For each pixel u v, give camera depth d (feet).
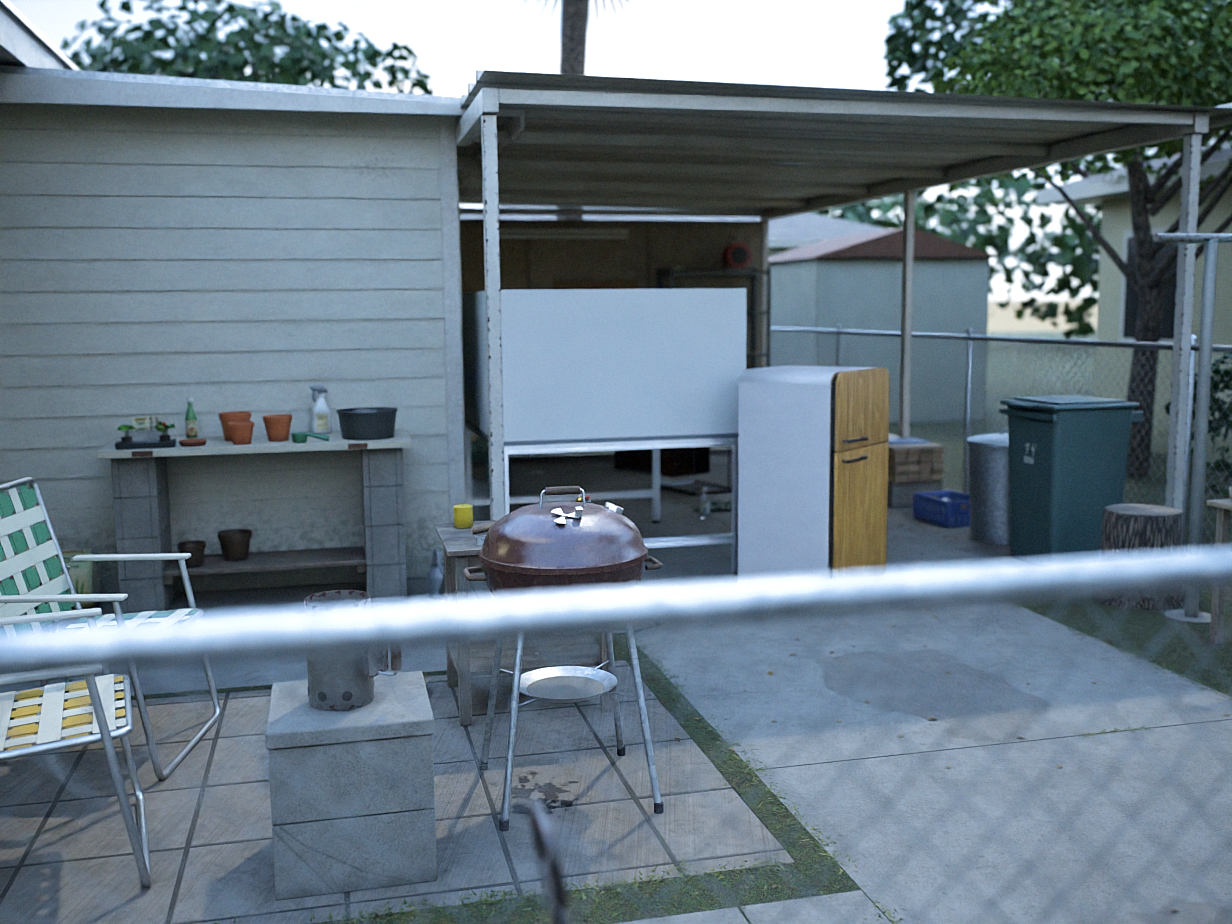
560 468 34.069
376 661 9.669
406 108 18.643
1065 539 20.332
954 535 23.684
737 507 20.208
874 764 11.957
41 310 18.528
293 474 19.750
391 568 18.680
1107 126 20.493
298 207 19.248
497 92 16.232
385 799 9.432
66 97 17.487
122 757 12.362
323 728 9.227
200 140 18.778
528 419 19.098
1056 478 20.112
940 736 12.711
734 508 20.204
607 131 21.252
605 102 16.630
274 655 2.864
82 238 18.546
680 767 11.932
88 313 18.691
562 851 10.123
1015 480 21.180
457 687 14.527
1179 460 19.663
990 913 9.019
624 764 12.027
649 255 36.938
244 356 19.336
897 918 8.959
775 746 12.471
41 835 10.534
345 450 19.897
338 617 2.887
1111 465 20.339
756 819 10.720
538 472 33.263
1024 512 20.999
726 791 11.348
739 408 18.964
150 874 9.670
